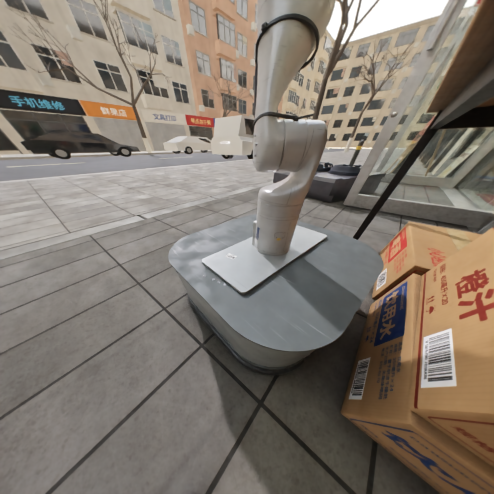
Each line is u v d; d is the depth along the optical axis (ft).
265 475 0.902
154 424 1.067
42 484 0.878
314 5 0.561
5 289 2.065
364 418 0.896
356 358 1.373
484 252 0.887
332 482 0.883
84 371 1.317
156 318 1.719
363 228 2.743
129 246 2.940
